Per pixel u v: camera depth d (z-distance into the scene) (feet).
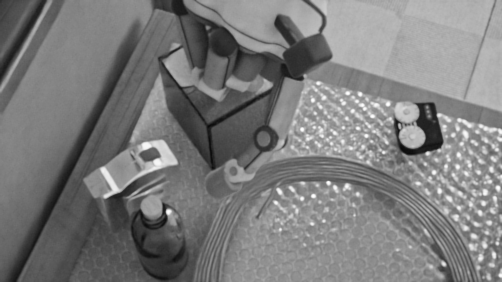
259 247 2.719
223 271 2.690
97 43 2.856
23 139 2.567
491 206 2.756
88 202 2.799
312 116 2.907
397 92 2.936
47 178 2.800
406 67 6.083
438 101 2.918
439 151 2.841
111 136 2.896
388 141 2.861
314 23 2.186
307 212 2.764
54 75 2.633
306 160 2.794
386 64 6.098
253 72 2.207
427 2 6.305
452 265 2.637
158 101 2.946
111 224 2.698
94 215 2.779
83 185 2.824
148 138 2.889
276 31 2.129
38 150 2.680
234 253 2.713
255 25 2.102
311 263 2.693
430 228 2.689
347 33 6.213
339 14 6.283
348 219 2.750
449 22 6.229
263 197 2.789
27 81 2.485
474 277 2.618
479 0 6.300
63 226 2.766
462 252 2.655
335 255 2.702
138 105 2.942
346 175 2.771
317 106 2.922
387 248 2.707
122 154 2.607
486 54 6.110
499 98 5.962
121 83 2.980
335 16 6.276
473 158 2.827
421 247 2.705
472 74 6.046
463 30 6.197
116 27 2.962
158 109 2.934
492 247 2.699
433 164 2.822
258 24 2.104
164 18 3.086
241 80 2.221
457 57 6.106
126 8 2.995
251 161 2.264
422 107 2.831
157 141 2.659
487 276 2.661
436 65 6.084
